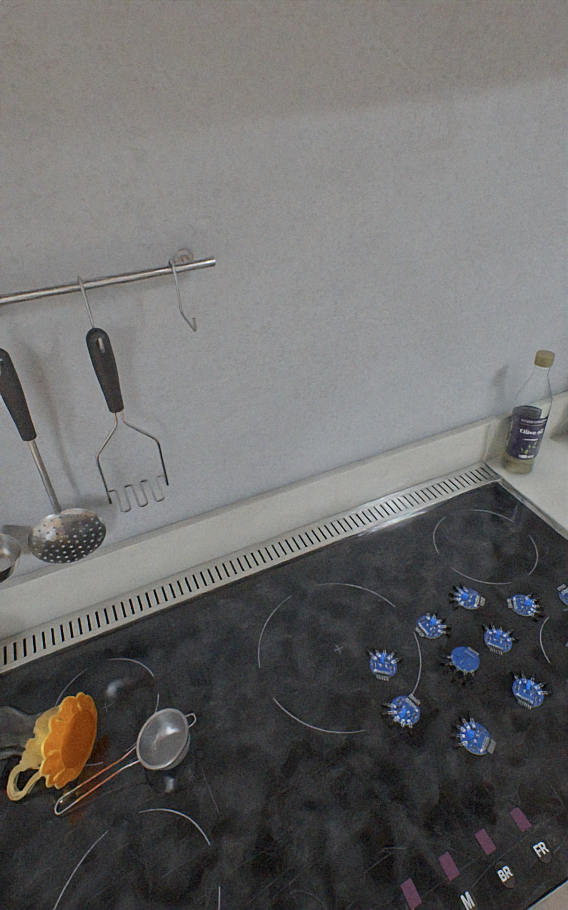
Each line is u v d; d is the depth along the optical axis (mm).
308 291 832
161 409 831
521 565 985
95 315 719
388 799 702
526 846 668
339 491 1068
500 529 1056
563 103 853
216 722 785
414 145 783
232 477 960
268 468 985
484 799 700
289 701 805
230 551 1026
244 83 654
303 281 820
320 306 854
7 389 656
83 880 663
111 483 862
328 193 766
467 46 746
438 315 966
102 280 661
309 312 852
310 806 699
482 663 840
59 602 917
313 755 745
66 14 566
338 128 726
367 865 654
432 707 789
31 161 608
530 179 898
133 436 835
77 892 657
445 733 761
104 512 885
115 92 607
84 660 873
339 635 887
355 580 972
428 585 958
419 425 1096
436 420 1109
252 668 848
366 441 1056
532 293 1035
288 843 671
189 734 756
